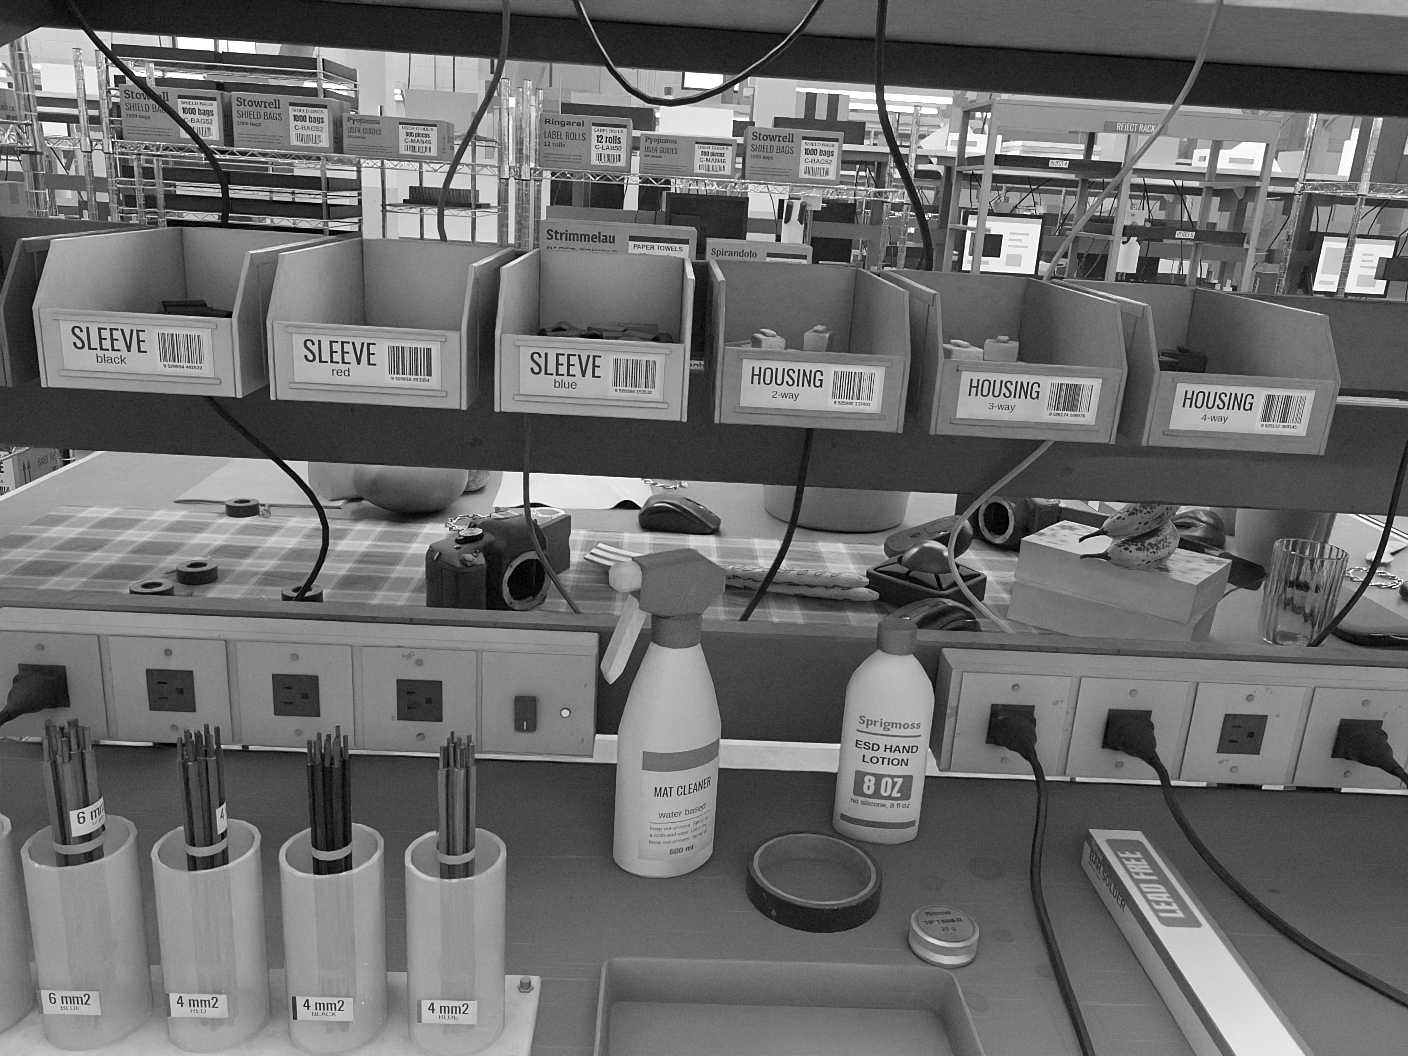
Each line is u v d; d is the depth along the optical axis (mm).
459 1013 570
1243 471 965
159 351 598
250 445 932
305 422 927
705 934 704
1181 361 731
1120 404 623
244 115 3428
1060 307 718
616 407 615
